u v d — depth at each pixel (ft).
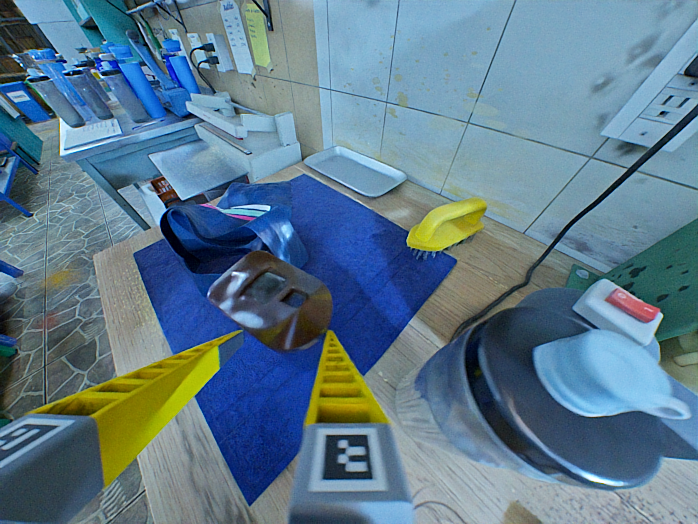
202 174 2.302
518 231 1.332
